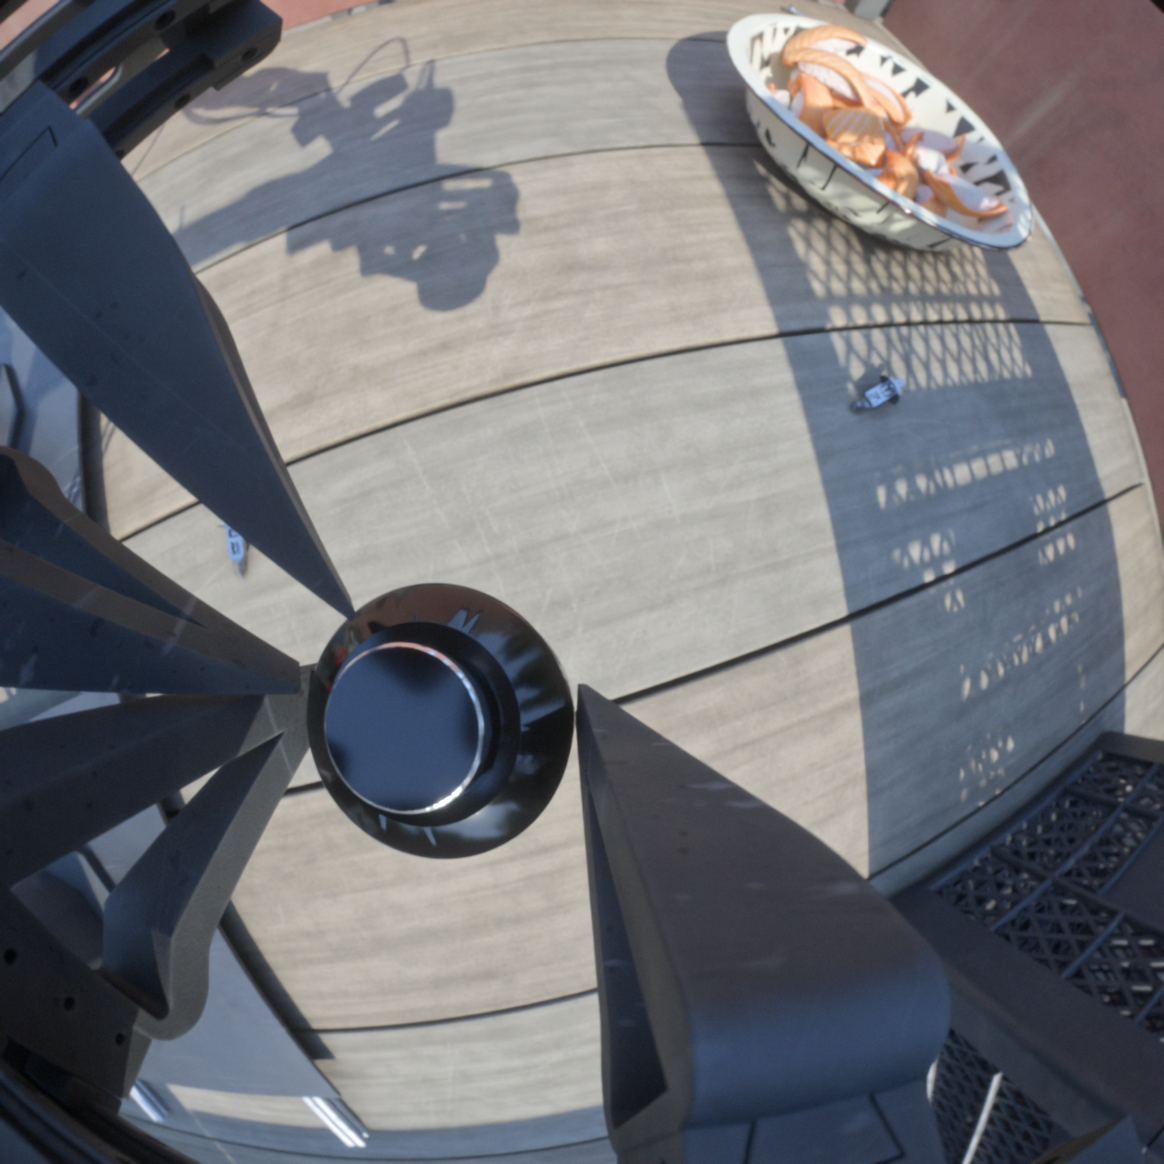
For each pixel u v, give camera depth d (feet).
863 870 1.051
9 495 0.169
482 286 1.026
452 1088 0.946
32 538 0.172
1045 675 1.120
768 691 1.043
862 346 1.098
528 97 1.058
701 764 0.199
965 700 1.088
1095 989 0.434
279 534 0.203
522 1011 0.975
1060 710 1.124
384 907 0.961
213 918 0.190
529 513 1.017
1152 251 0.785
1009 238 0.833
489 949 0.976
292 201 0.995
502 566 1.009
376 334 1.004
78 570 0.187
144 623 0.179
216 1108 0.859
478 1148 0.936
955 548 1.099
